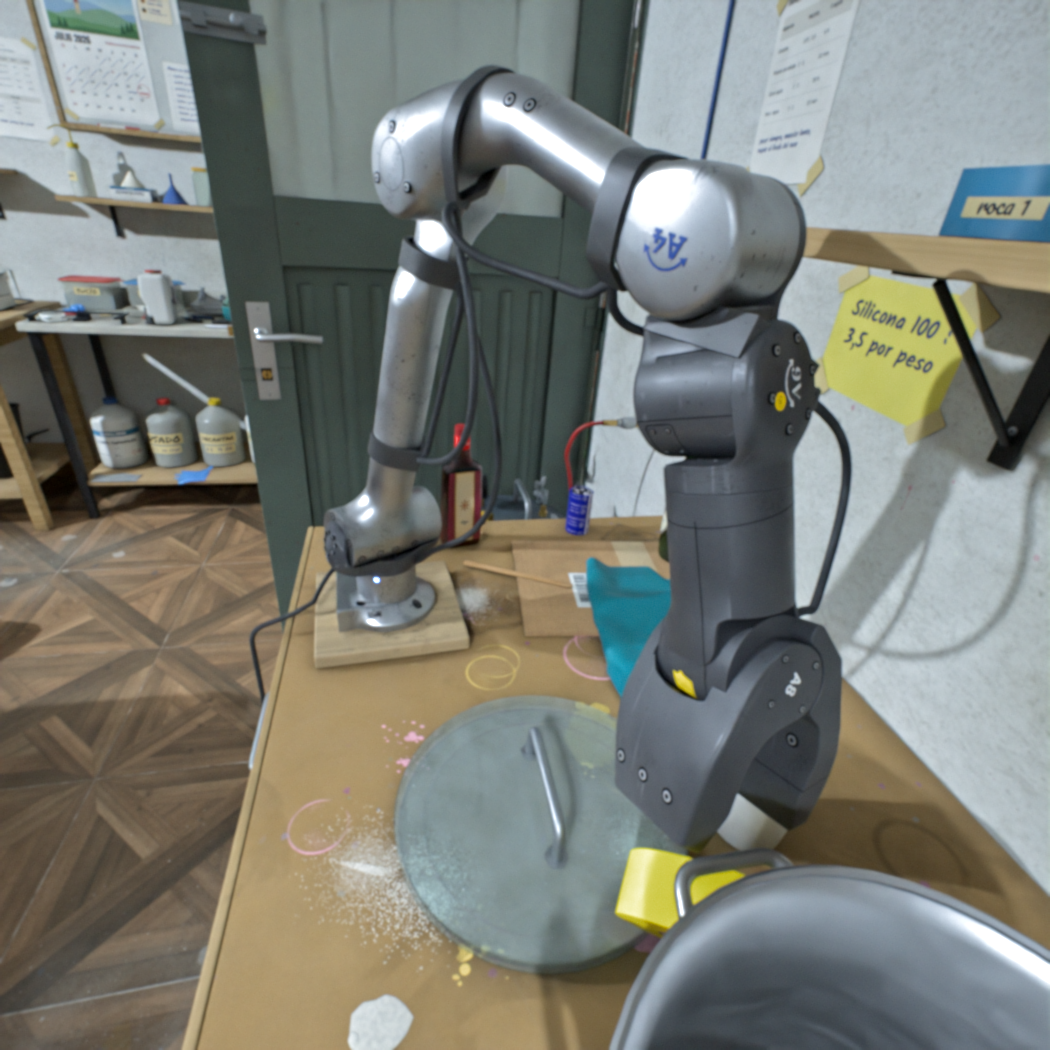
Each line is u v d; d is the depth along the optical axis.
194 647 1.821
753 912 0.235
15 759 1.434
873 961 0.255
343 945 0.381
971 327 0.494
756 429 0.261
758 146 0.769
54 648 1.773
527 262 1.272
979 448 0.491
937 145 0.520
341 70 1.035
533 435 1.499
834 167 0.640
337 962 0.373
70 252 2.374
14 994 1.033
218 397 2.759
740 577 0.286
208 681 1.702
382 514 0.585
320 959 0.373
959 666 0.515
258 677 0.663
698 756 0.286
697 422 0.280
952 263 0.306
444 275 0.435
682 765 0.292
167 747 1.494
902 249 0.336
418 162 0.366
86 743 1.488
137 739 1.509
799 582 0.722
